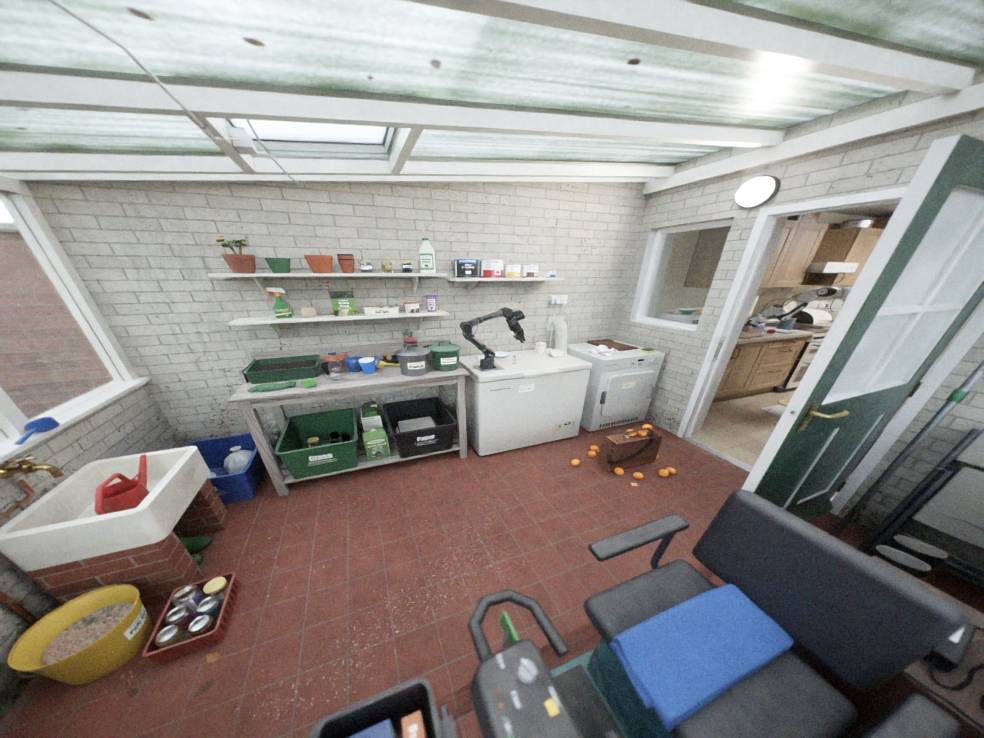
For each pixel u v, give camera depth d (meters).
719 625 0.755
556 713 0.477
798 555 0.715
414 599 1.284
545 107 1.197
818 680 0.677
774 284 2.984
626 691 0.836
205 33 0.713
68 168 1.251
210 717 0.944
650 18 0.694
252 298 1.824
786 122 1.550
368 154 1.566
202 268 1.685
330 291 1.849
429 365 2.070
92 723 0.930
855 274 3.406
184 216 1.570
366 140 1.517
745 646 0.716
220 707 0.965
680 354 2.412
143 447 1.707
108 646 1.008
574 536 1.591
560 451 2.342
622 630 0.770
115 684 1.018
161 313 1.708
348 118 1.014
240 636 1.153
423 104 1.065
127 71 0.818
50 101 0.799
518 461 2.218
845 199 1.491
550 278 2.228
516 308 2.469
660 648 0.704
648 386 2.554
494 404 2.065
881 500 1.563
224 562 1.445
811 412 1.099
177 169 1.358
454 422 2.084
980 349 1.237
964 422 1.301
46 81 0.784
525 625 1.191
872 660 0.613
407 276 2.073
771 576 0.760
